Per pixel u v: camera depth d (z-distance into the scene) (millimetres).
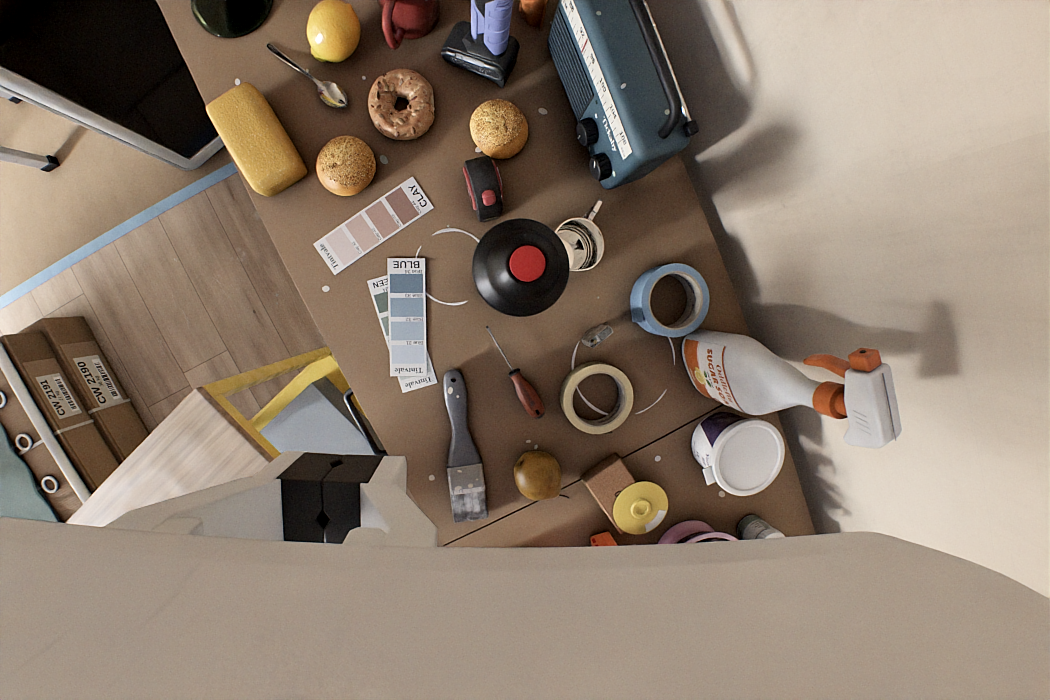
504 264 277
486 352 512
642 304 486
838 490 530
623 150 398
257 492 68
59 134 1082
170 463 559
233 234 1169
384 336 498
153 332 1178
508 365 516
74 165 1097
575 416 532
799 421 554
